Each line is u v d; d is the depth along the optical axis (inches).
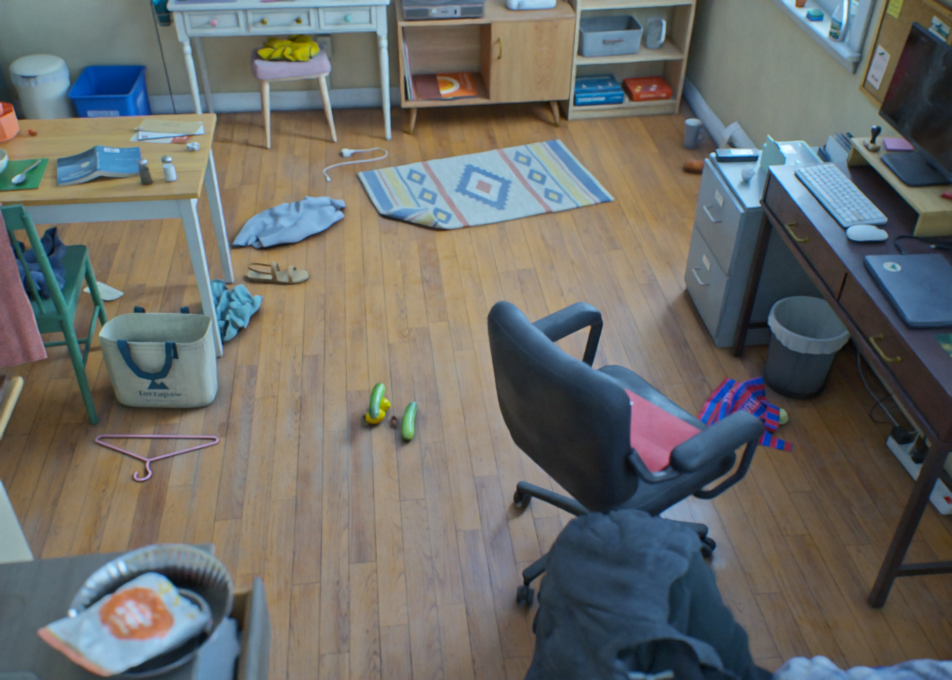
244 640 70.25
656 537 73.18
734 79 189.71
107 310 153.50
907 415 130.92
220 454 127.37
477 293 156.95
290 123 208.60
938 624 106.37
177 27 183.49
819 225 113.69
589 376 82.97
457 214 176.88
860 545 114.96
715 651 72.84
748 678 74.08
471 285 158.82
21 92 193.28
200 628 66.63
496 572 111.60
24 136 137.62
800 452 127.30
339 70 210.27
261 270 161.17
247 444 128.83
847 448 127.92
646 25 209.92
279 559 113.36
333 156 196.27
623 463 87.27
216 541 115.64
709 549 112.18
